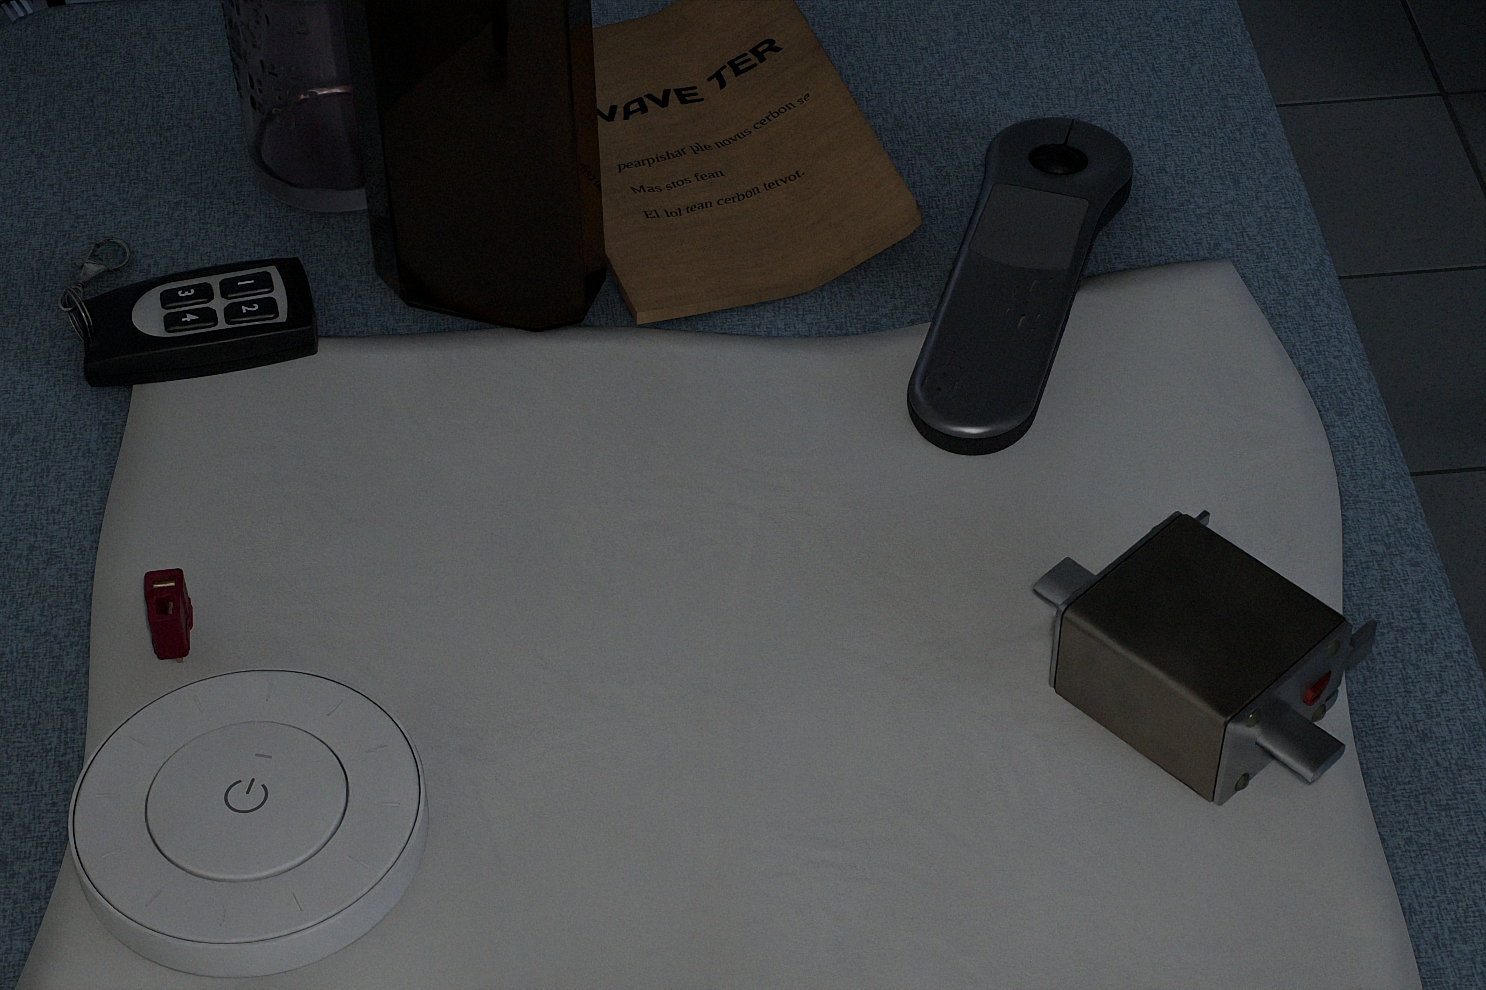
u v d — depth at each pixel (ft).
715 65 2.720
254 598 2.283
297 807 2.072
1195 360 2.463
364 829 2.063
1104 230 2.588
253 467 2.384
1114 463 2.380
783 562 2.308
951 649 2.243
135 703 2.209
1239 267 2.552
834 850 2.109
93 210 2.619
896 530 2.331
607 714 2.200
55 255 2.577
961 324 2.427
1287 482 2.362
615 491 2.364
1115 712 2.157
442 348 2.481
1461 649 2.248
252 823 2.062
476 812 2.136
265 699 2.148
